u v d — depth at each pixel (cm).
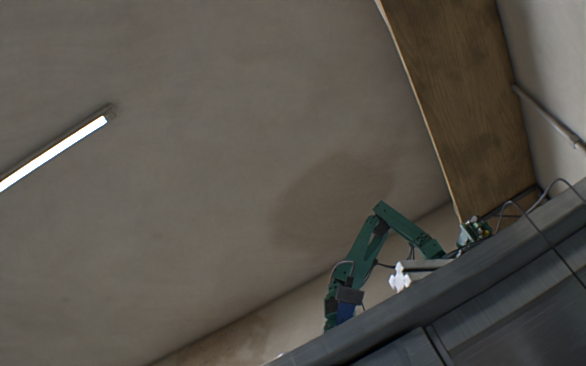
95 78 253.1
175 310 346.9
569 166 162.9
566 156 161.6
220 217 316.2
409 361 73.8
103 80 254.8
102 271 315.2
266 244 336.2
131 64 254.4
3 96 244.5
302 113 293.4
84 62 247.5
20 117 252.5
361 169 324.2
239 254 335.0
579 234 76.1
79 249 302.7
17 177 260.8
